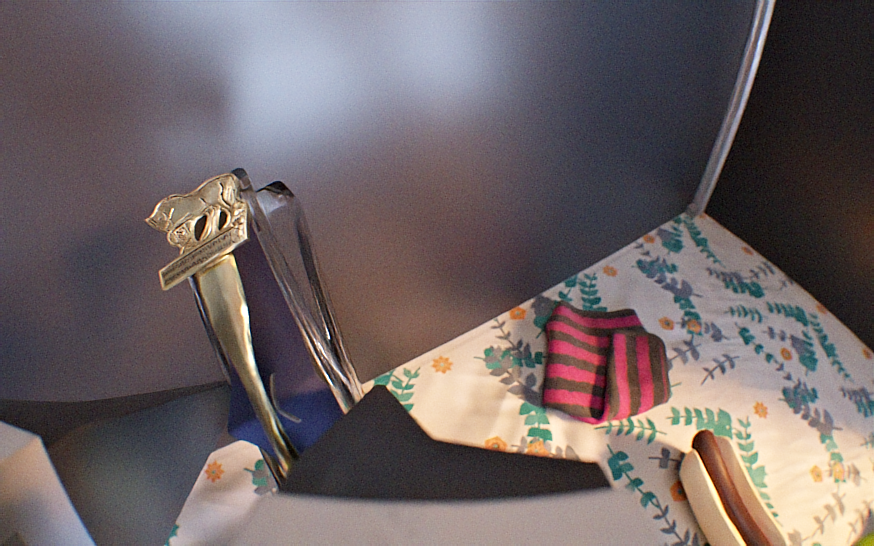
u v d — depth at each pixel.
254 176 0.198
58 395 0.193
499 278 0.391
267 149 0.192
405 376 0.390
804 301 0.425
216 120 0.167
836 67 0.281
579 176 0.354
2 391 0.160
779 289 0.445
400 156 0.241
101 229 0.161
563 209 0.375
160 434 0.063
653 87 0.327
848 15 0.233
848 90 0.280
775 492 0.260
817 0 0.258
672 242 0.523
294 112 0.187
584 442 0.329
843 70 0.274
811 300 0.425
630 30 0.264
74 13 0.095
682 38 0.301
